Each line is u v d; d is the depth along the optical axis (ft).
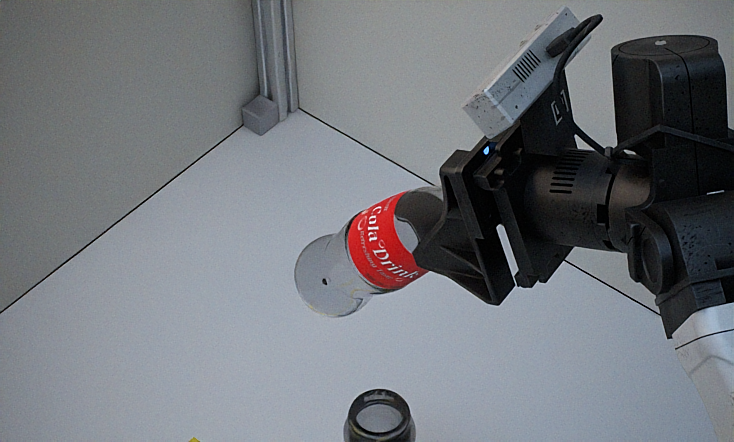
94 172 4.734
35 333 4.637
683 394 4.460
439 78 4.701
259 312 4.688
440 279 4.776
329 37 4.959
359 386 4.489
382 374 4.519
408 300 4.718
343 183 5.073
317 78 5.146
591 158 2.776
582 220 2.749
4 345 4.606
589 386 4.483
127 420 4.411
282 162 5.144
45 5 4.197
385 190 5.049
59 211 4.688
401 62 4.782
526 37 2.769
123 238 4.907
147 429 4.388
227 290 4.751
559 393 4.466
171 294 4.742
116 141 4.748
